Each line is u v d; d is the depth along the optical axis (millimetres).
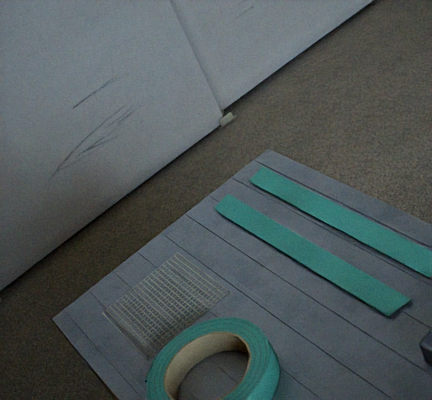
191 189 1861
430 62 1912
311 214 790
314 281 718
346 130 1815
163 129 1940
